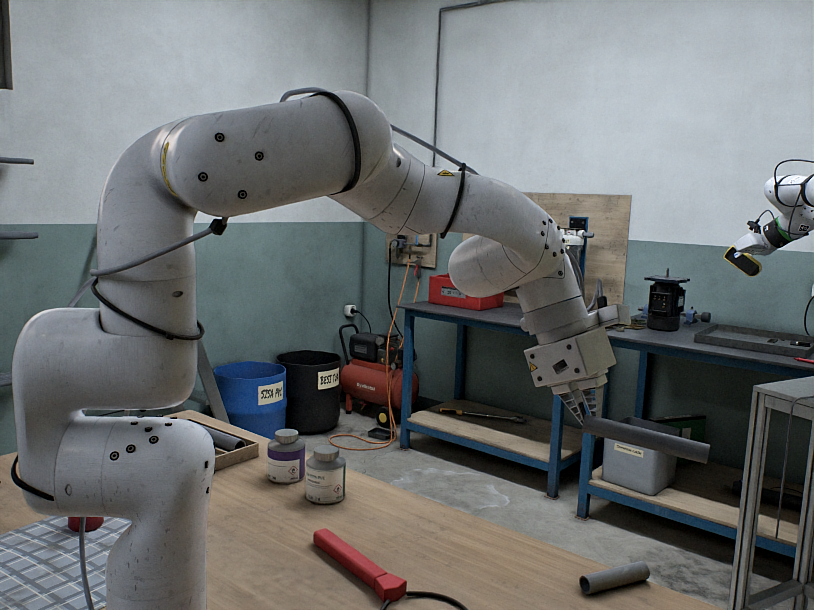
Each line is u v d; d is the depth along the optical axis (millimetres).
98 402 626
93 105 3132
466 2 3951
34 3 2892
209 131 545
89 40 3084
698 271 3286
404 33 4248
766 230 2519
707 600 2461
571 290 836
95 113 3144
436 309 3613
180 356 633
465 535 1159
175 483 637
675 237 3339
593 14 3492
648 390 3492
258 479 1354
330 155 589
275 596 965
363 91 4456
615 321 872
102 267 607
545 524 2996
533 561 1083
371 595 975
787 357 2554
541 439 3531
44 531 1119
